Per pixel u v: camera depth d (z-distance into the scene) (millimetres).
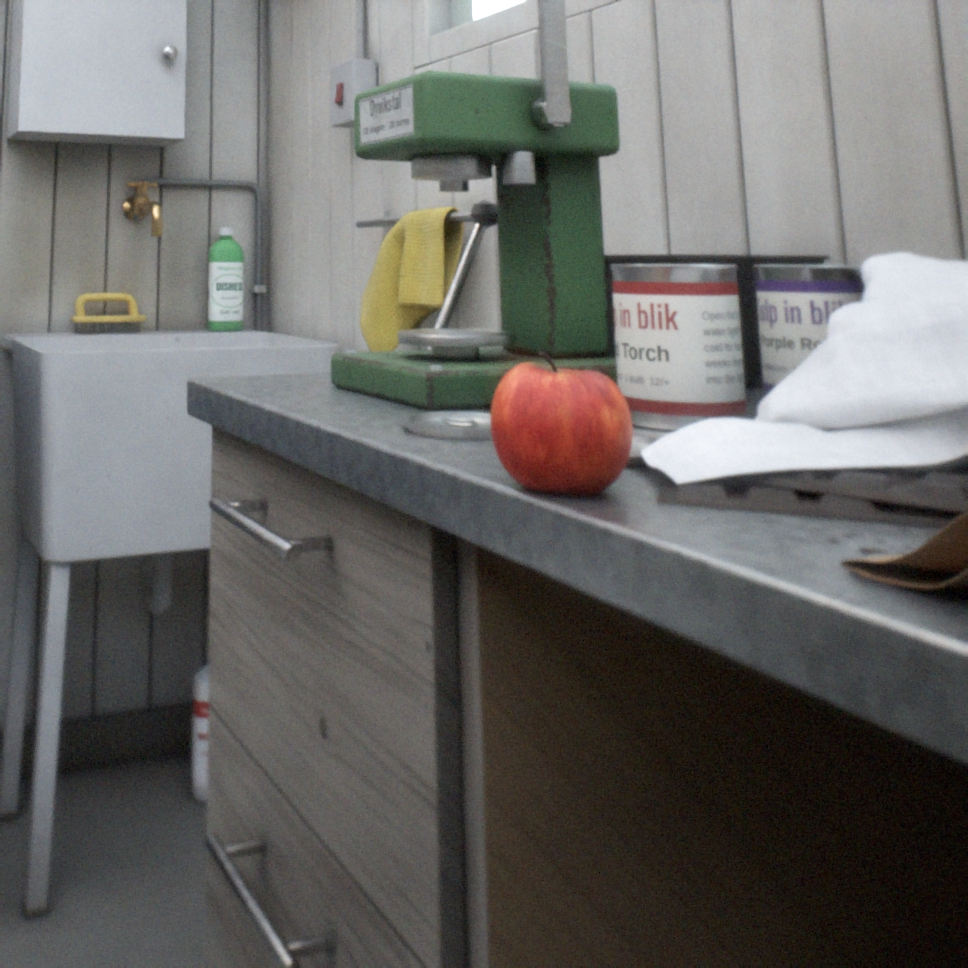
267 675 853
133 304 2252
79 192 2316
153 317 2331
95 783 2062
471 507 555
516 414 514
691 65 1243
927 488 466
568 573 479
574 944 608
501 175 985
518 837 606
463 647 631
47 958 1544
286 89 2409
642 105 1316
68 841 1855
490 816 602
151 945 1574
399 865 646
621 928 620
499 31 1630
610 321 1014
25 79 2161
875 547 420
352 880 702
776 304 816
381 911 662
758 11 1156
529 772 615
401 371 837
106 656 2181
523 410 512
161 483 1798
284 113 2411
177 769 2120
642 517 468
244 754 887
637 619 658
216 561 982
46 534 1737
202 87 2461
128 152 2371
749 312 962
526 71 1549
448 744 621
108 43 2238
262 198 2472
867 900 687
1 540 2143
